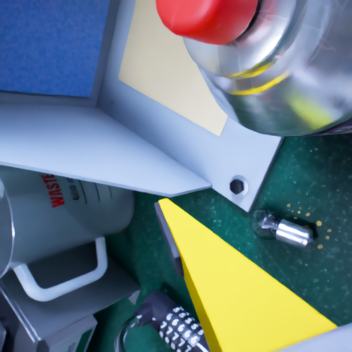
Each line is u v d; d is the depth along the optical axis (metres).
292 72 0.088
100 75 0.393
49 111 0.349
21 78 0.330
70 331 0.428
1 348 0.314
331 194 0.253
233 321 0.075
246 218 0.299
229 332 0.073
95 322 0.449
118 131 0.359
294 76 0.089
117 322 0.426
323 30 0.083
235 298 0.081
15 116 0.312
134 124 0.371
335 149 0.249
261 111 0.103
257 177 0.282
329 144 0.251
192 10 0.073
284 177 0.274
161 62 0.338
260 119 0.108
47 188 0.313
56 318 0.329
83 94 0.384
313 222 0.263
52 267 0.381
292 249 0.275
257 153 0.281
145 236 0.383
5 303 0.335
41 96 0.356
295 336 0.070
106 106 0.398
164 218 0.121
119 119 0.385
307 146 0.261
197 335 0.317
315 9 0.082
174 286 0.361
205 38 0.080
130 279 0.399
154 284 0.379
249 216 0.297
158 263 0.373
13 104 0.336
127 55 0.367
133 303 0.401
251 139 0.283
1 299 0.339
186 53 0.317
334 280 0.258
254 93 0.095
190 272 0.091
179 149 0.333
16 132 0.284
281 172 0.275
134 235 0.394
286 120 0.104
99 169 0.270
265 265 0.292
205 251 0.098
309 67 0.088
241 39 0.085
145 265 0.386
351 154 0.243
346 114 0.101
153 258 0.377
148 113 0.356
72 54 0.354
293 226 0.259
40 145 0.276
